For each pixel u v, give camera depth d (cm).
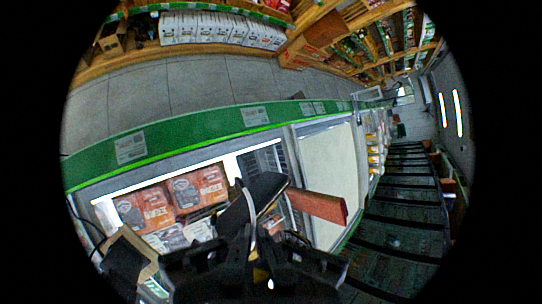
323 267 5.8
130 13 23.6
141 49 57.0
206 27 70.1
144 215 26.6
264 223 60.5
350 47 160.3
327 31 89.6
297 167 42.2
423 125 310.4
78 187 8.3
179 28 59.4
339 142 65.1
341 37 112.5
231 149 30.7
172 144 23.4
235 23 81.6
